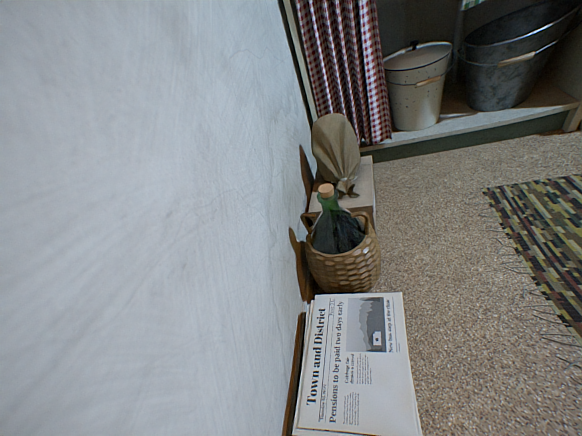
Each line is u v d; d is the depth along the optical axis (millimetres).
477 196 1057
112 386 285
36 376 237
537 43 1069
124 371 297
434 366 711
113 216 303
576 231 870
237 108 611
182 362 373
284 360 691
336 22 1040
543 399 635
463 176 1153
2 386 224
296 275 852
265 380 586
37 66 266
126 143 330
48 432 245
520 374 666
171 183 392
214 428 419
